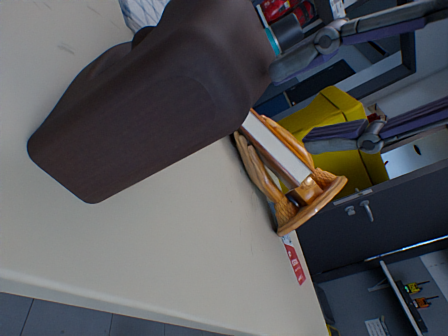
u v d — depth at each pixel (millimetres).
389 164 7795
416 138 2638
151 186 268
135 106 143
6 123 163
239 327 301
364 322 1950
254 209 550
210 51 131
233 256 366
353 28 112
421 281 1910
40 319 781
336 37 118
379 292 2003
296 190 560
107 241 192
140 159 164
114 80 142
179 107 143
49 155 163
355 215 1602
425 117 112
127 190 234
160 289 218
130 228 217
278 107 3855
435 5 93
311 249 1909
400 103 2806
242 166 612
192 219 311
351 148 147
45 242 153
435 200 1565
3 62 179
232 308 305
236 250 383
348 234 1787
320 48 125
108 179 174
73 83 216
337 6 1931
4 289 141
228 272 333
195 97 139
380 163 1921
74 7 283
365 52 4906
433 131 2588
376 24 105
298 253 743
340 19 124
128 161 165
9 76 179
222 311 284
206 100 140
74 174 172
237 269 360
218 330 287
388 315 1901
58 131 156
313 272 2272
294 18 607
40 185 165
